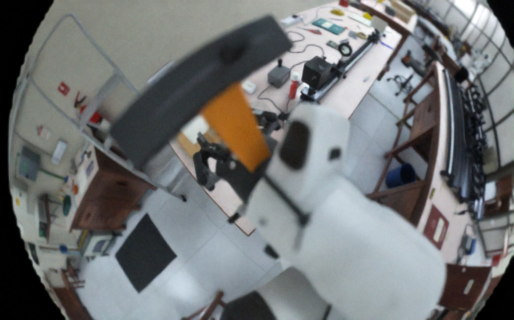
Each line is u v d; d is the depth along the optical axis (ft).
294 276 0.411
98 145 2.055
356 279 0.205
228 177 0.528
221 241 4.269
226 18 4.022
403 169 4.420
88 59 1.612
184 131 2.187
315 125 0.302
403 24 4.248
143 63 3.065
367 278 0.195
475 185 1.532
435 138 2.462
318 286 0.263
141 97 0.200
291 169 0.336
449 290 0.706
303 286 0.360
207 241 4.257
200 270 3.902
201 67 0.235
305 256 0.292
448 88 2.627
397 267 0.179
